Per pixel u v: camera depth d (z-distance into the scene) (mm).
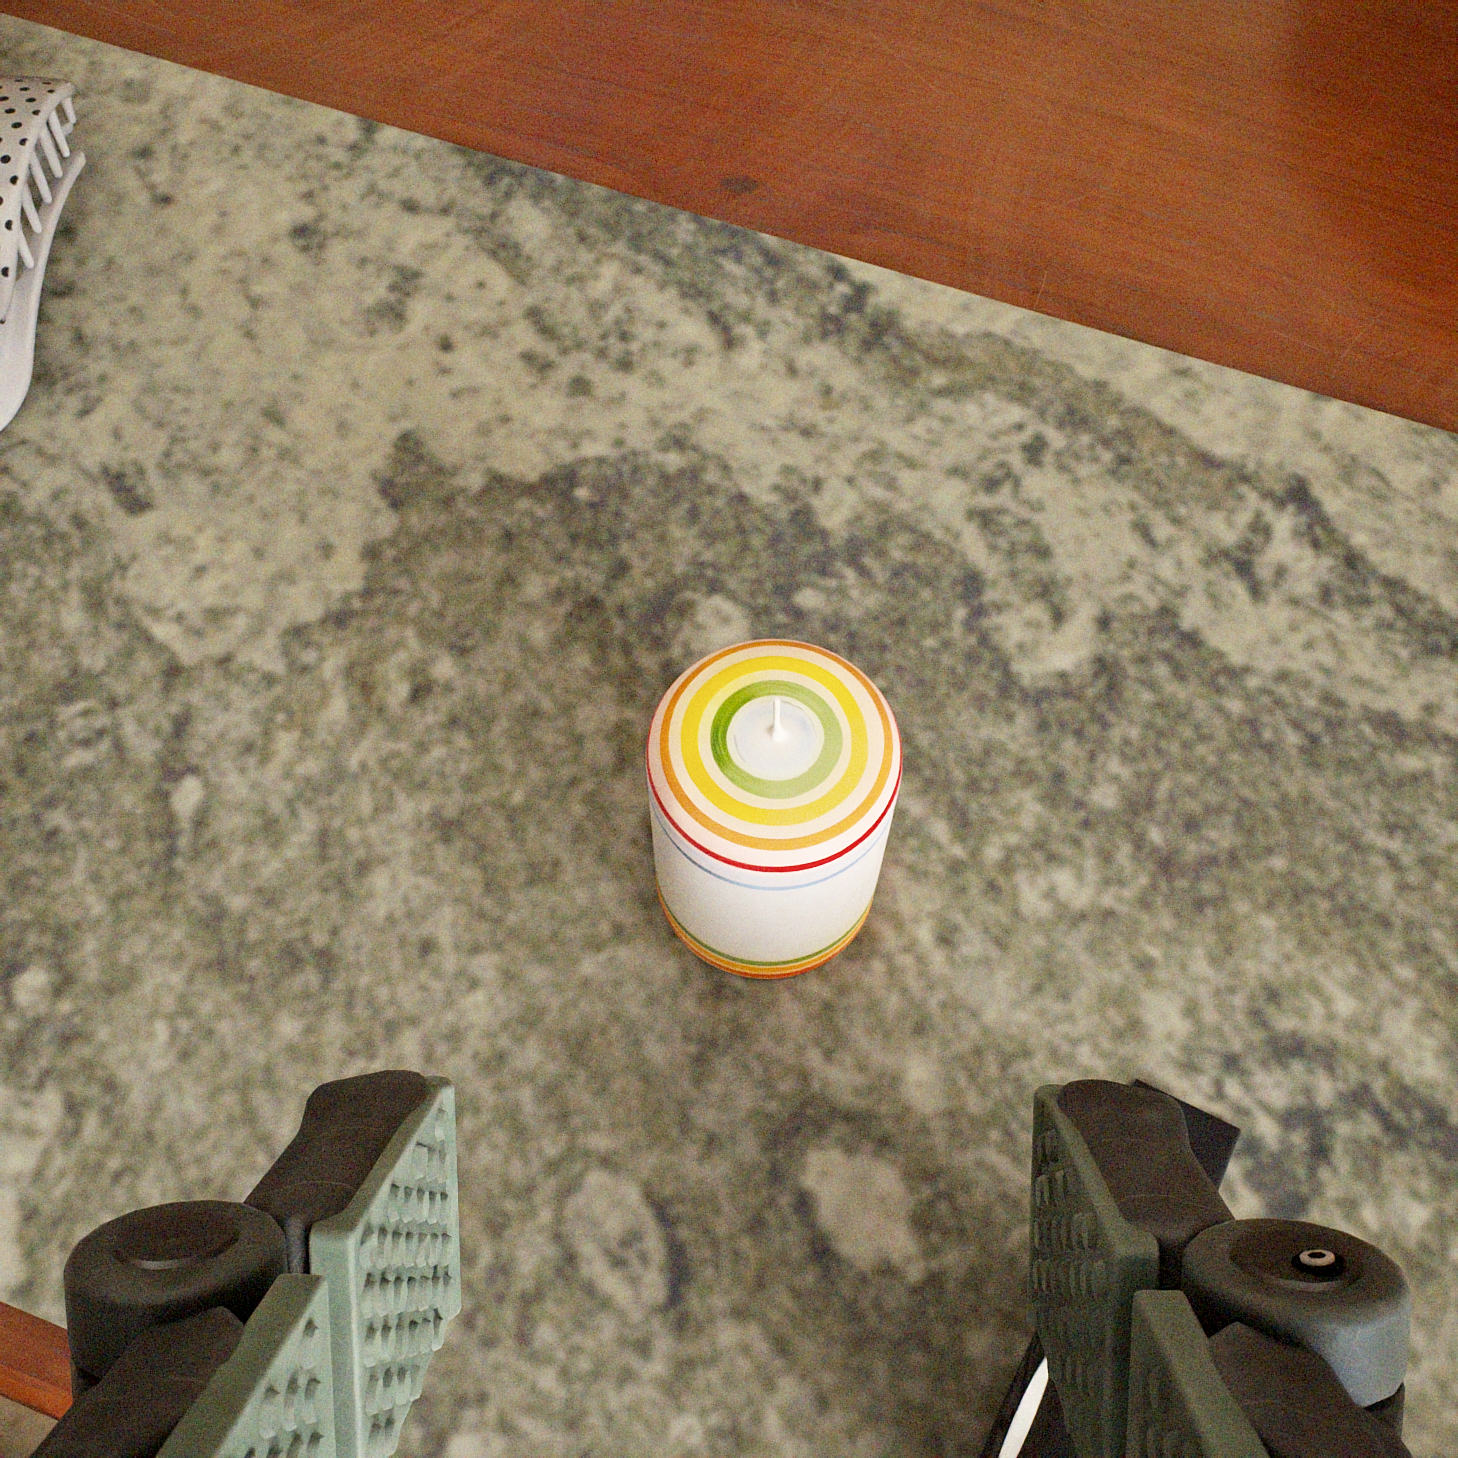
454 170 494
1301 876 398
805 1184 367
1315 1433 103
